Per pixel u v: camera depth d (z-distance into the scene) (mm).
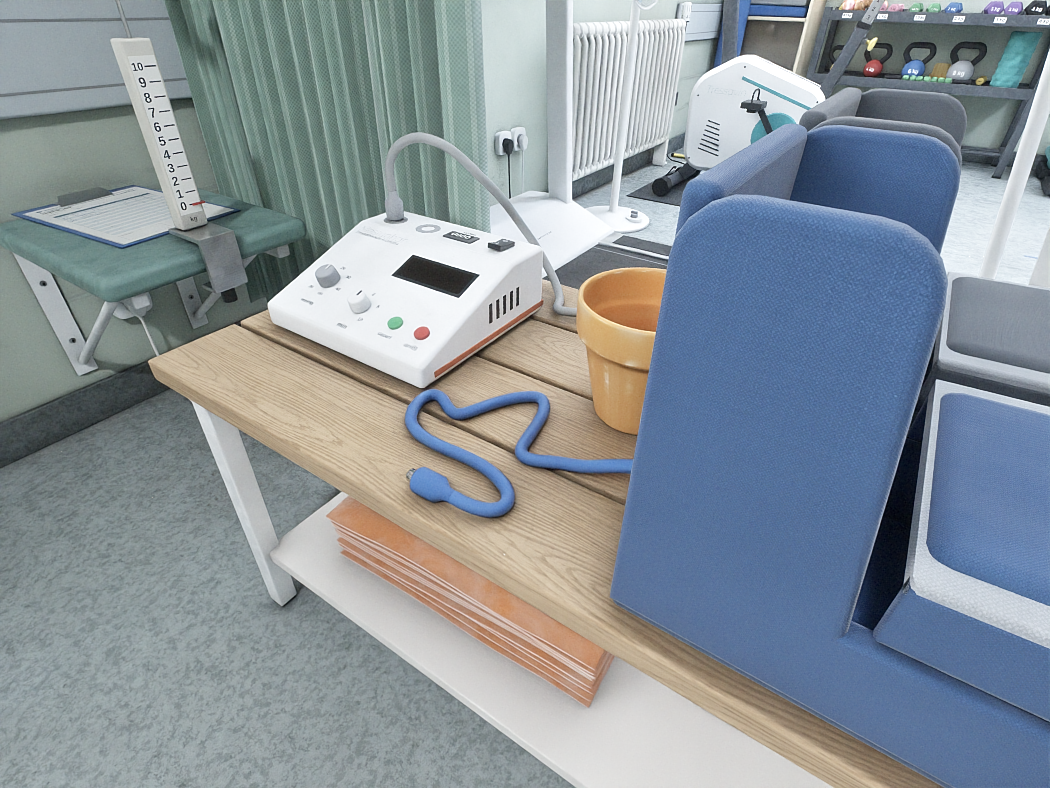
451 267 677
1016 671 245
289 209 1135
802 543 275
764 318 232
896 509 442
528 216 1744
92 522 1039
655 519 324
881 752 320
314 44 919
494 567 429
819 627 294
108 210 1037
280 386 611
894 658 281
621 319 584
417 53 818
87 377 1237
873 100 514
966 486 295
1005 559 256
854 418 231
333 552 835
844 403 231
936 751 290
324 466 514
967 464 310
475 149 890
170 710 771
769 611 308
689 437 283
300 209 1154
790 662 318
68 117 1061
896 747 304
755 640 325
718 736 636
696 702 366
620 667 700
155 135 830
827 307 217
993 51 3314
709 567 318
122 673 811
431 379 604
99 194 1101
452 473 505
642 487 318
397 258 707
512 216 768
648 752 621
